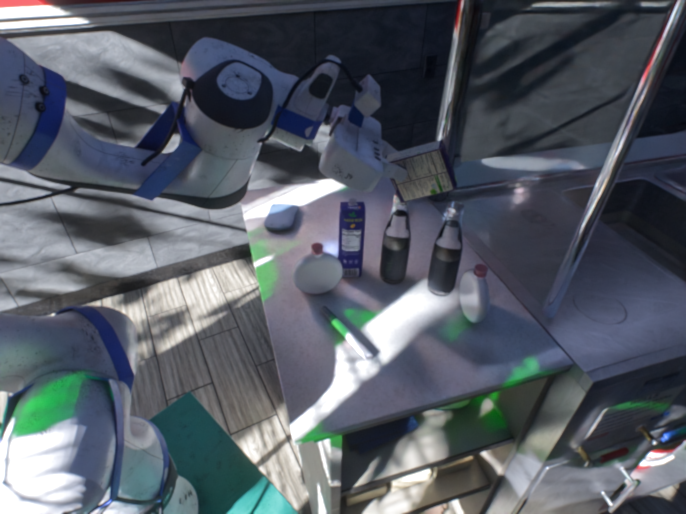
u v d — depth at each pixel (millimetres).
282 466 1492
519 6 2357
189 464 764
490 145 2871
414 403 664
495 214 1096
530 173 1279
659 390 812
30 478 379
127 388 498
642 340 771
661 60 532
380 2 1958
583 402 738
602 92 3125
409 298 848
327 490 837
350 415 646
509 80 2626
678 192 1200
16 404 460
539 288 877
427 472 1031
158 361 1837
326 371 708
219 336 1951
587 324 799
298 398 668
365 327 786
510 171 1287
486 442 906
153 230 2070
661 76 543
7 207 1720
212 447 789
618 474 1082
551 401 809
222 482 740
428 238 1009
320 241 994
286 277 893
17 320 445
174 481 629
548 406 820
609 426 848
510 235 1024
